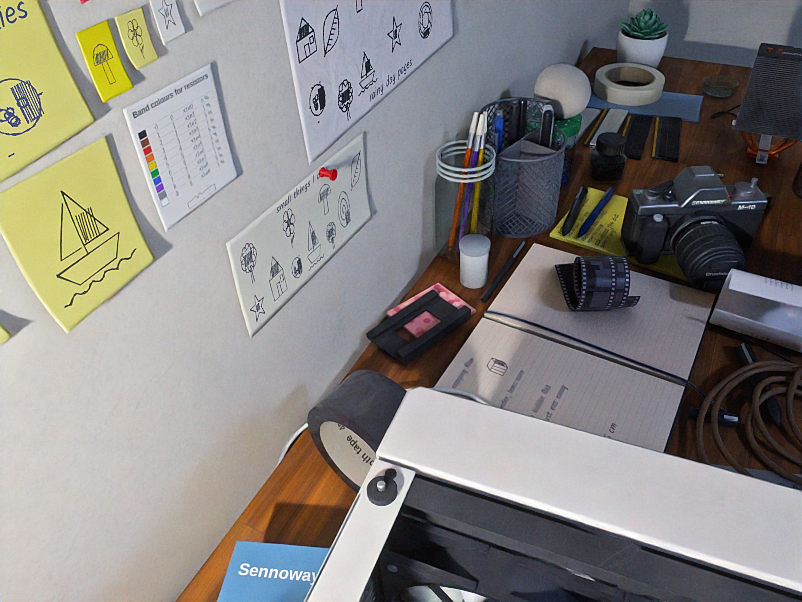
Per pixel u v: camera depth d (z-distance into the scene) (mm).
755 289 631
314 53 479
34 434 349
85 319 358
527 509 307
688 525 295
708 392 613
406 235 732
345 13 500
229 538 521
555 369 631
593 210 823
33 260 317
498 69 856
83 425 378
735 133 984
